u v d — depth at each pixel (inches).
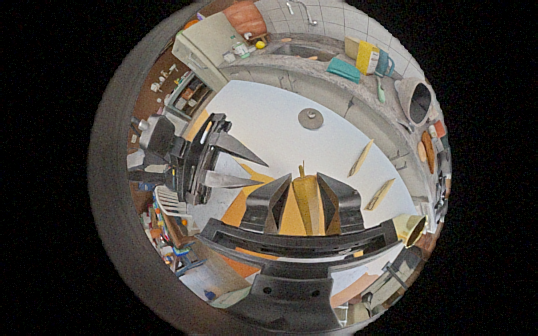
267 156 14.79
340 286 6.86
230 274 44.63
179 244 22.13
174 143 4.38
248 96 18.06
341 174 11.46
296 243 2.02
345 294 5.52
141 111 32.49
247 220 2.79
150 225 59.25
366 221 9.08
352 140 11.41
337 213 2.36
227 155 16.48
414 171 5.28
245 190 15.03
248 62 16.37
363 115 12.13
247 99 17.95
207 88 75.03
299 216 12.32
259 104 16.79
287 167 13.73
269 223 2.93
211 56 18.25
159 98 44.62
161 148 3.33
